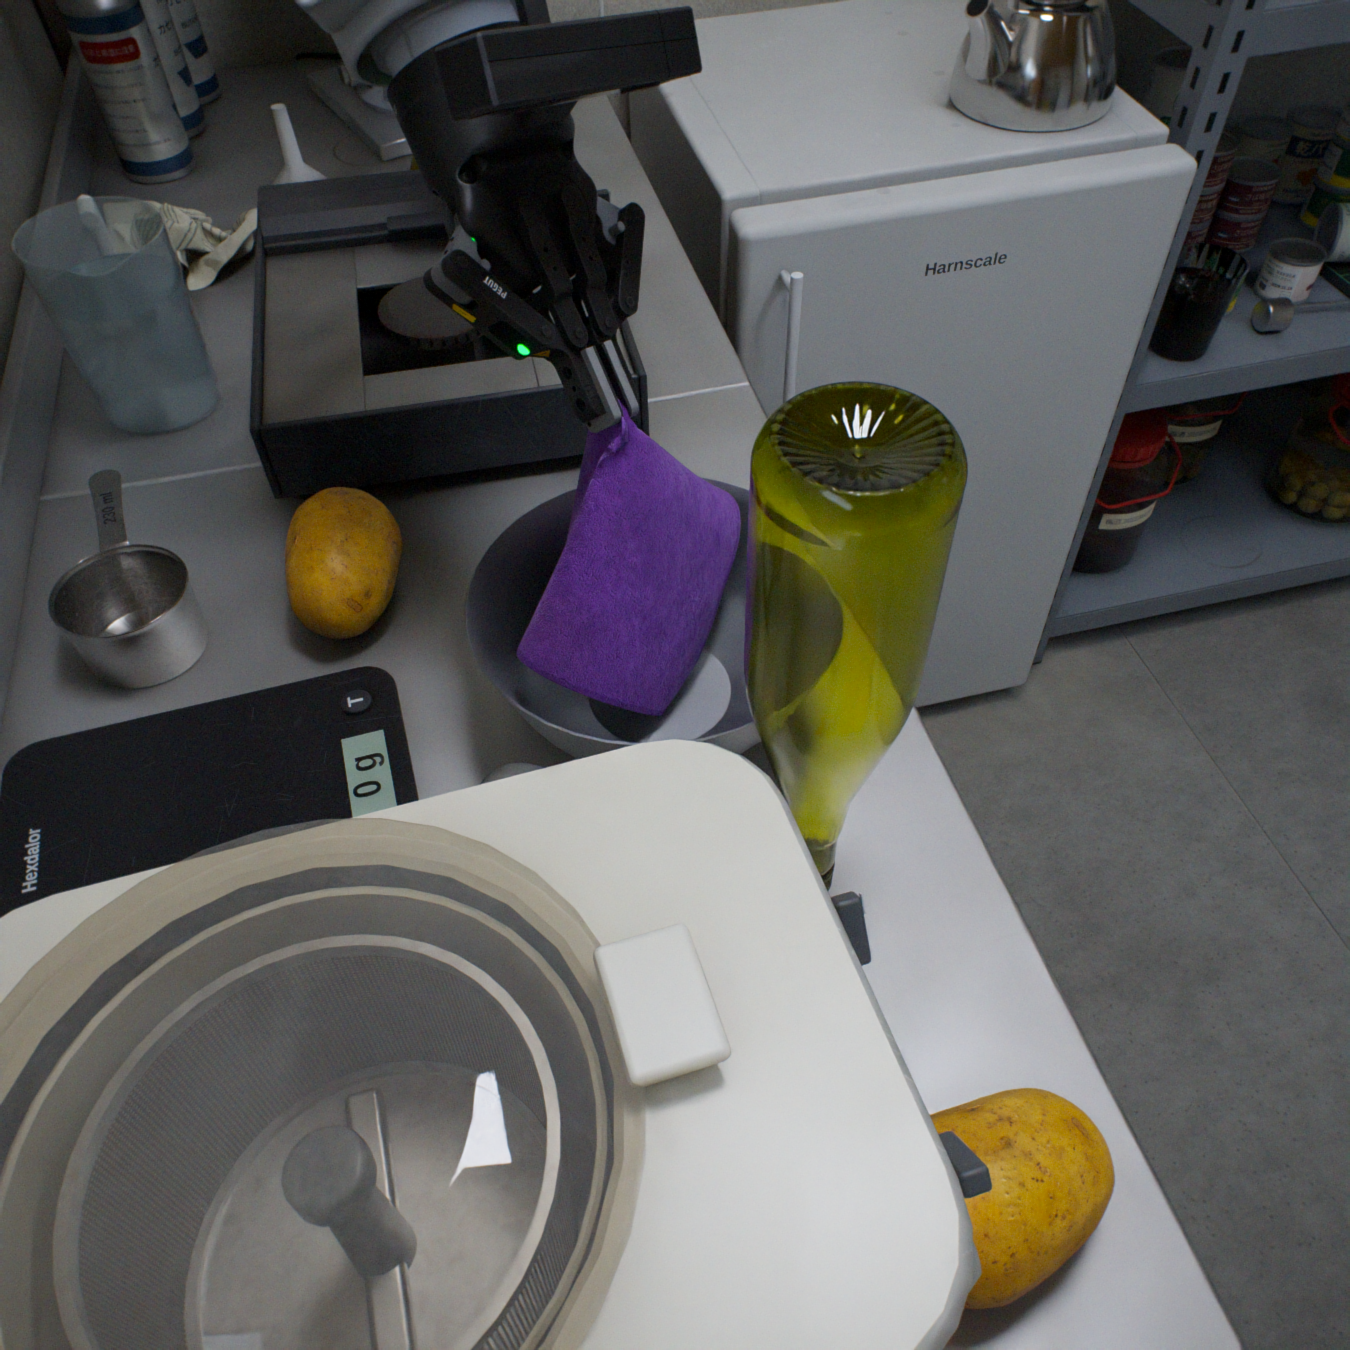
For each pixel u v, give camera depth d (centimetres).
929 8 141.1
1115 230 118.4
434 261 91.5
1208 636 187.5
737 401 89.7
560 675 61.3
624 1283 29.3
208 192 113.3
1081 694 179.9
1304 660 183.8
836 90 126.5
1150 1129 136.2
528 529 68.0
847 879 61.5
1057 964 150.0
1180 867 159.3
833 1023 33.7
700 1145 31.5
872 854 62.5
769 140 119.0
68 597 70.8
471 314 52.5
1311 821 163.9
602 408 55.3
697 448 86.0
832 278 114.0
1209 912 154.7
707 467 84.5
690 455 85.4
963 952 58.6
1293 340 150.5
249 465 85.5
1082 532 162.8
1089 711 177.7
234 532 80.6
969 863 62.0
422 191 94.0
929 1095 53.8
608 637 61.2
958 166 115.6
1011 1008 56.6
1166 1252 49.4
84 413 89.9
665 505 59.6
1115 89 125.0
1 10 106.9
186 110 119.2
